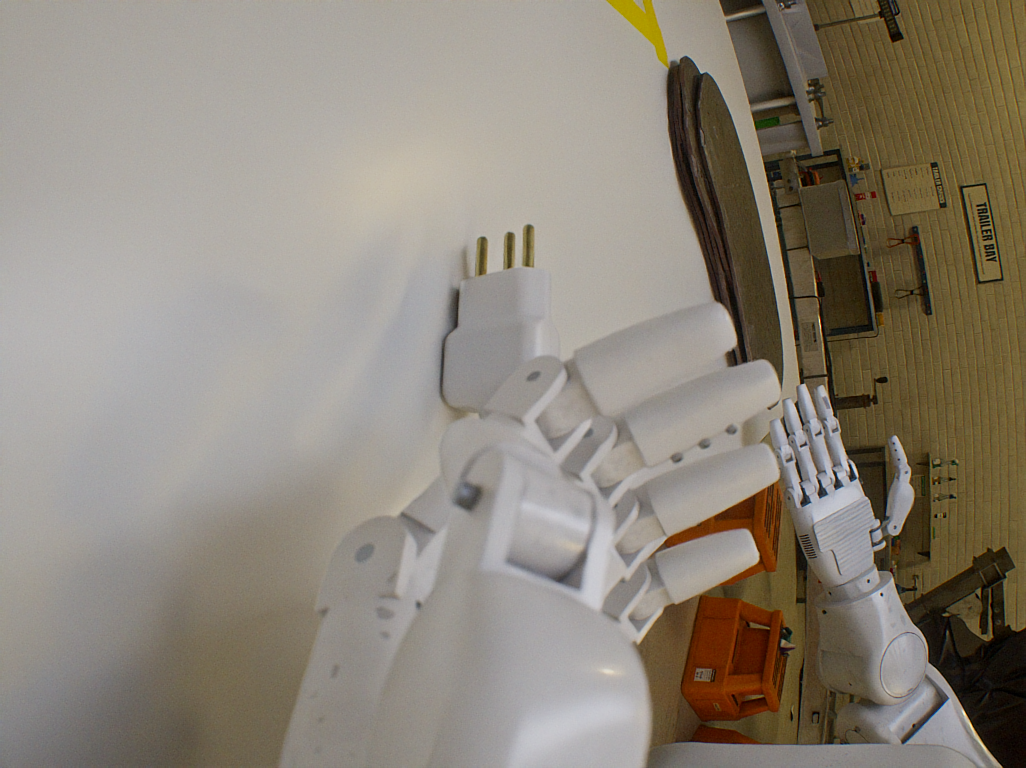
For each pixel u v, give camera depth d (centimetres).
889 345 520.3
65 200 11.3
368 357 18.8
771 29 107.1
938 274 486.7
